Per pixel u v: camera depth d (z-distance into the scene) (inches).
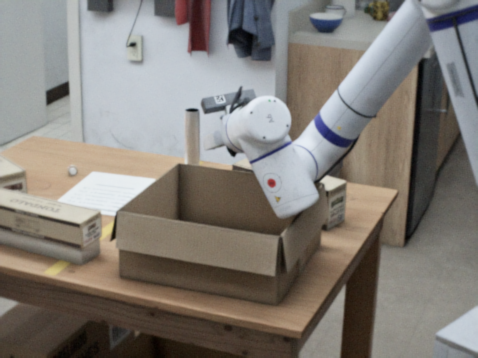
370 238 98.11
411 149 156.73
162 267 80.12
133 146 170.39
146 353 106.30
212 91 160.65
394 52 73.73
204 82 160.67
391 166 159.03
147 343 106.22
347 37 156.51
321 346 131.60
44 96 223.86
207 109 81.96
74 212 84.55
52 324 101.20
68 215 83.88
